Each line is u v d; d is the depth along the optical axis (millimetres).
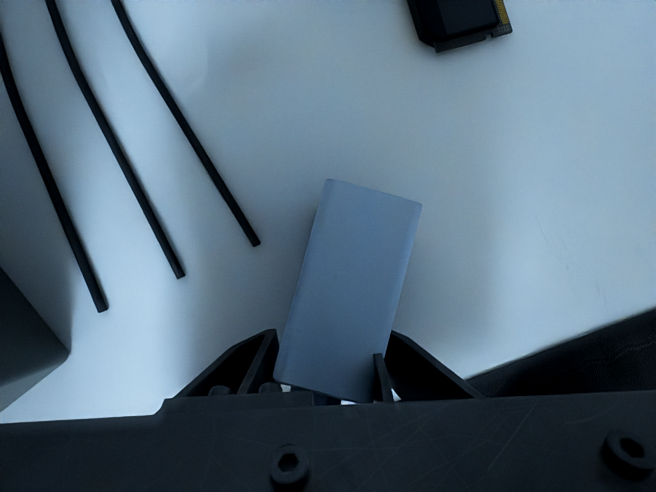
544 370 145
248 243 143
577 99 153
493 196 149
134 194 140
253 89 147
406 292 145
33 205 140
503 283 147
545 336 147
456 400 51
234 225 143
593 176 152
